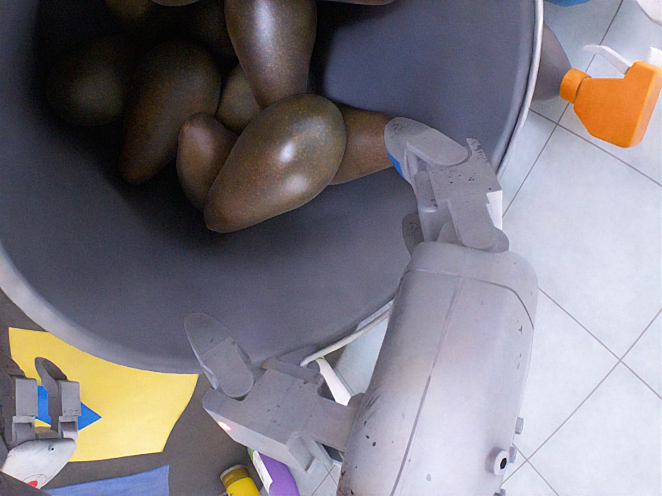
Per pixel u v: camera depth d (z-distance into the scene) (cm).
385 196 34.1
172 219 35.2
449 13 26.5
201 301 29.1
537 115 58.9
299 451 13.4
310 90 34.0
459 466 9.3
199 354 15.8
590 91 38.9
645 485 44.4
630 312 48.4
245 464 95.2
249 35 26.7
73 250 23.2
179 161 30.0
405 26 30.8
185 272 30.8
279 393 13.8
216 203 28.0
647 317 46.7
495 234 12.6
